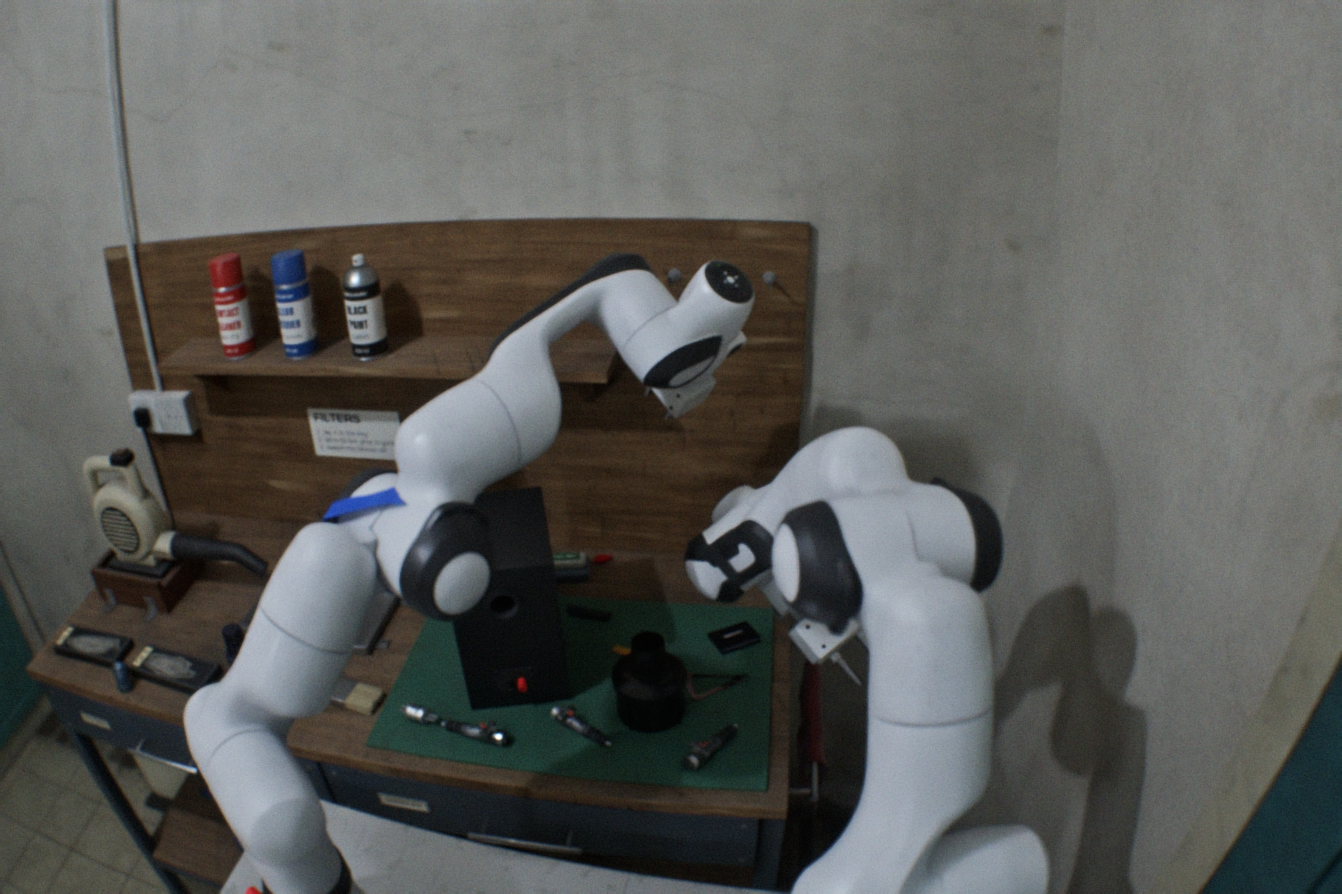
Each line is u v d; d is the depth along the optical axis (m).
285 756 0.802
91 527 1.932
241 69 1.358
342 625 0.802
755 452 1.590
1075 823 1.047
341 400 1.635
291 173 1.447
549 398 0.927
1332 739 0.436
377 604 1.550
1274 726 0.518
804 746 1.425
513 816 1.225
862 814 0.691
